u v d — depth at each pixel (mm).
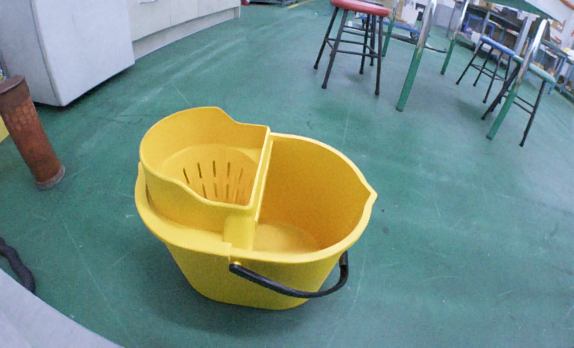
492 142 1097
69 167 694
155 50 1638
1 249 399
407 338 427
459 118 1245
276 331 436
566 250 582
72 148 766
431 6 838
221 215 299
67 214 561
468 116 1293
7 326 57
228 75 1308
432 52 2593
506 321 429
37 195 585
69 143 786
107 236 539
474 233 646
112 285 451
